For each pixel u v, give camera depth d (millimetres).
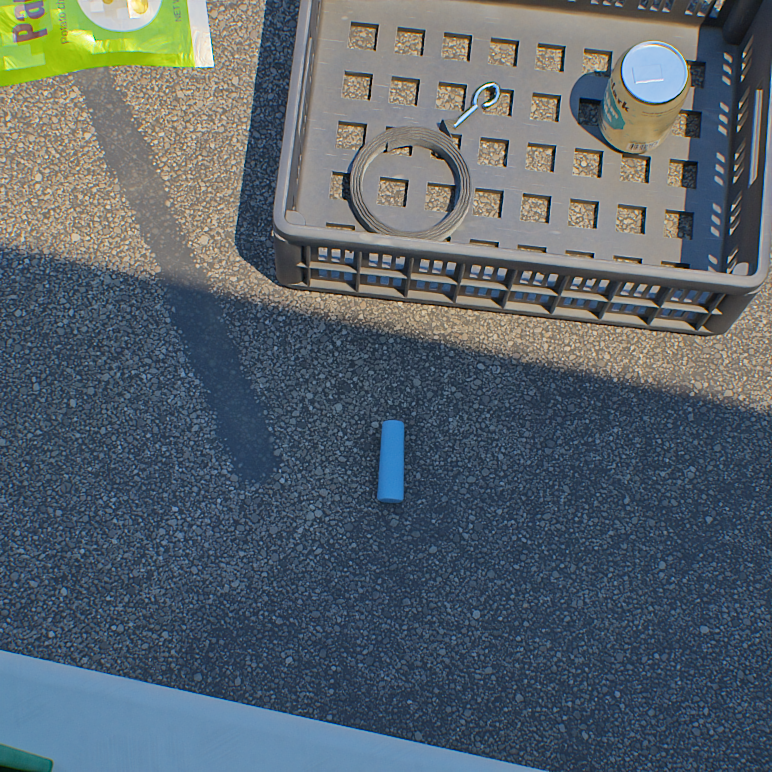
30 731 943
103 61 1804
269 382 1745
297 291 1765
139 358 1746
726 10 1783
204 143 1793
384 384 1748
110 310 1755
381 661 1694
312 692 1686
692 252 1772
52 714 945
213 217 1778
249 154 1792
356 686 1688
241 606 1700
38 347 1746
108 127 1794
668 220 1791
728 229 1762
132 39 1801
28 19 1796
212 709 949
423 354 1756
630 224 1789
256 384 1745
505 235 1770
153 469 1725
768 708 1695
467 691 1690
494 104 1793
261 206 1782
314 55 1792
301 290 1765
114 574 1703
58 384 1739
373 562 1713
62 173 1782
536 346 1761
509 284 1670
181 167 1787
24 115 1794
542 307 1744
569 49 1812
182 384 1742
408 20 1813
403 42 1821
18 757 830
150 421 1734
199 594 1701
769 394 1758
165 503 1718
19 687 947
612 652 1702
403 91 1811
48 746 941
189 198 1781
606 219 1777
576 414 1748
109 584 1701
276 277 1767
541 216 1788
